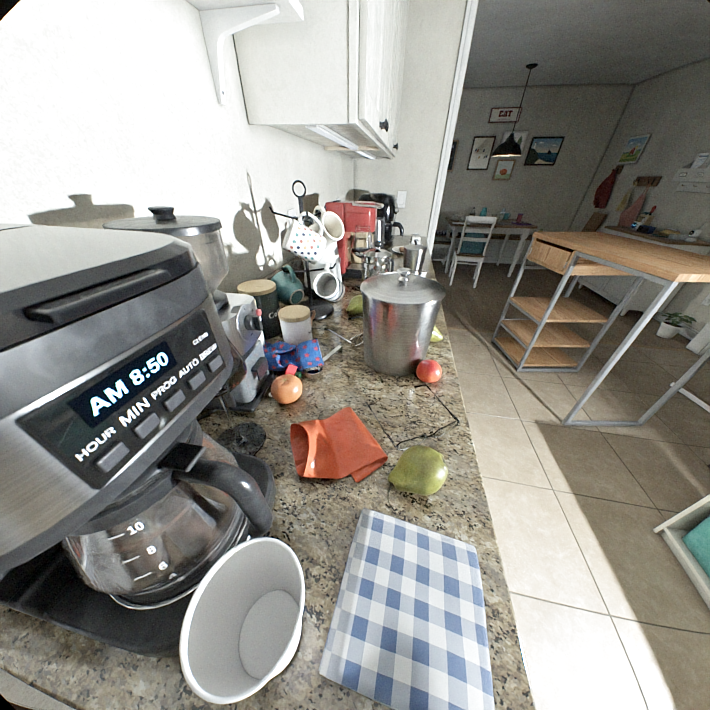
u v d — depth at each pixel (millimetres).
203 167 578
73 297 105
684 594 977
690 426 1653
